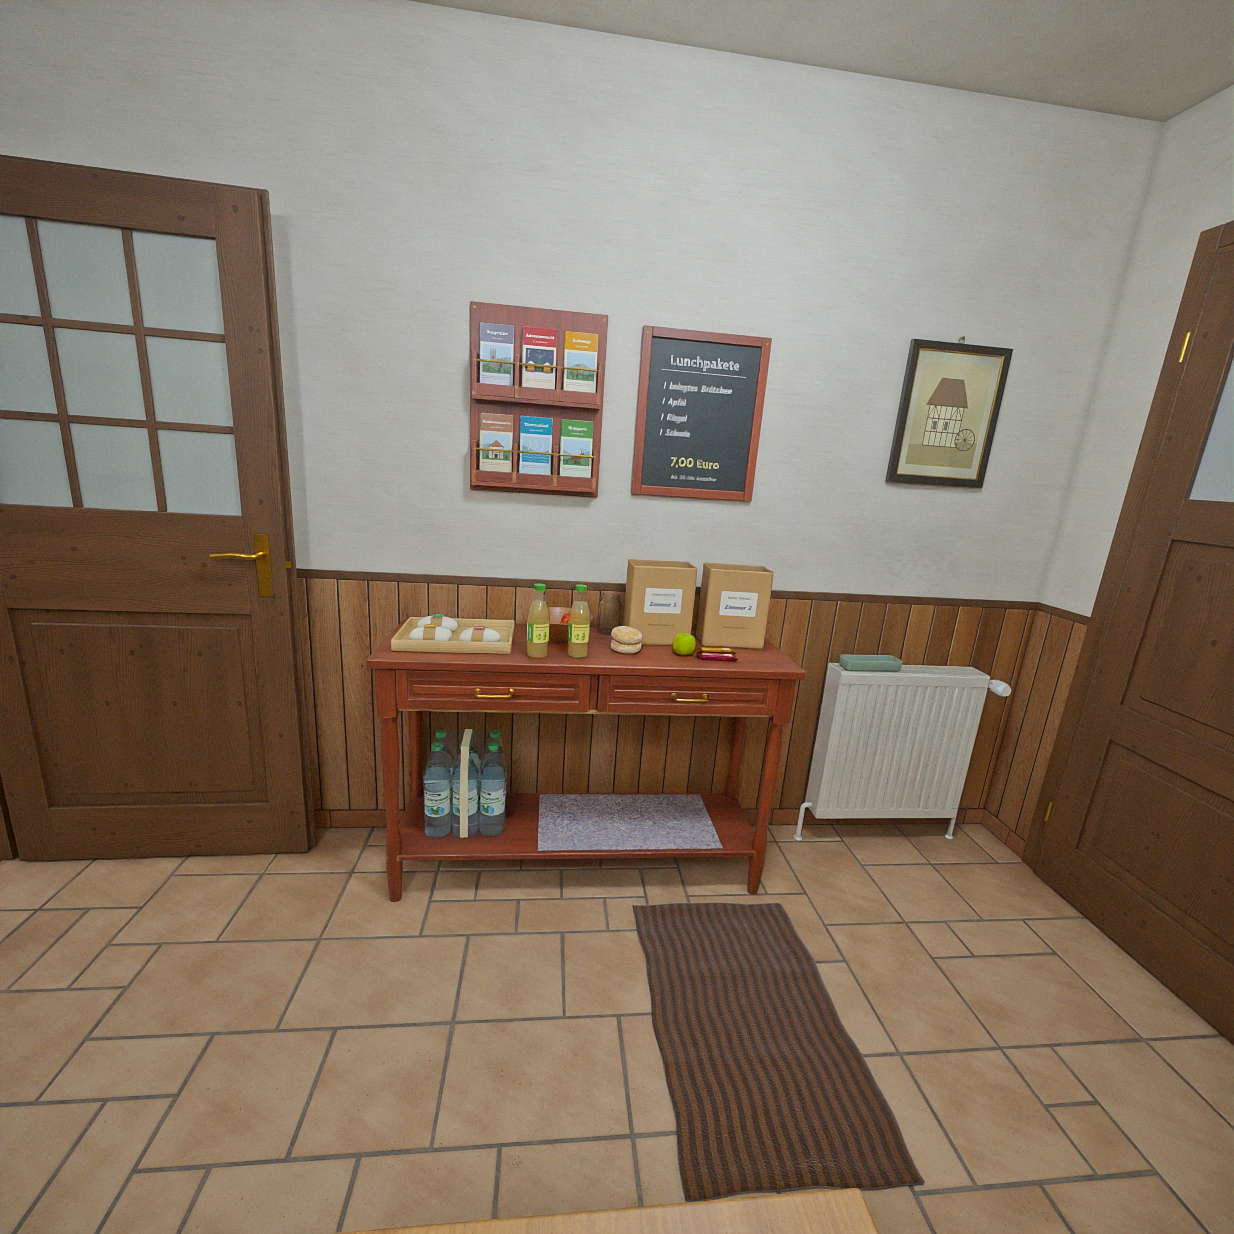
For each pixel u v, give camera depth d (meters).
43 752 1.813
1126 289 1.944
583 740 2.181
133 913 1.720
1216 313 1.648
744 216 1.784
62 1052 1.327
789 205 1.790
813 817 2.382
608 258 1.774
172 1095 1.258
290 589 1.801
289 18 1.545
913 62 1.658
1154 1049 1.523
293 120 1.602
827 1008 1.559
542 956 1.672
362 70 1.590
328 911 1.778
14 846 1.896
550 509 1.952
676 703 1.746
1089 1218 1.156
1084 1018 1.596
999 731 2.371
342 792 2.131
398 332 1.765
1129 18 1.453
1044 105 1.793
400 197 1.676
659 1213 0.506
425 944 1.684
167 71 1.546
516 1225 0.492
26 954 1.564
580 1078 1.350
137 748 1.845
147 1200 1.083
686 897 1.943
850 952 1.763
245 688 1.850
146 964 1.561
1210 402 1.655
